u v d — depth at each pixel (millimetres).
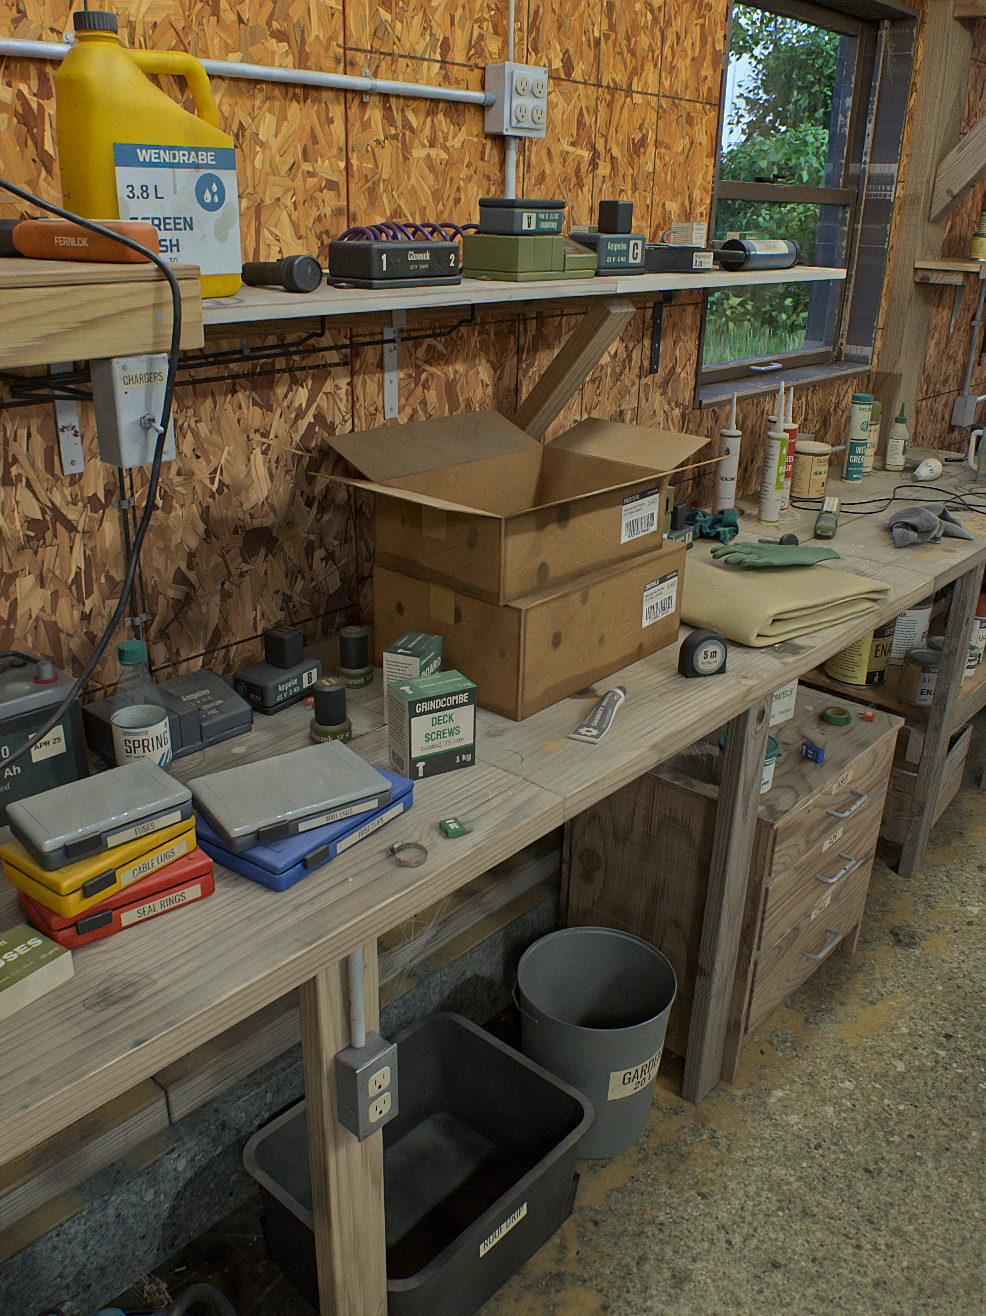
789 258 2123
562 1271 1784
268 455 1641
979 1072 2218
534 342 2027
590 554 1610
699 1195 1930
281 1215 1669
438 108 1698
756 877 1994
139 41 1314
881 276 3071
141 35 1314
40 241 1067
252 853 1166
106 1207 1650
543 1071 1871
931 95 2911
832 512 2516
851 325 3170
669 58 2093
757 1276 1779
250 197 1493
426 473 1673
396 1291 1478
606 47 1949
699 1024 2062
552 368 1889
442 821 1284
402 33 1606
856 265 3110
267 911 1130
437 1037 2001
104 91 1096
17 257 1125
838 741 2228
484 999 2310
